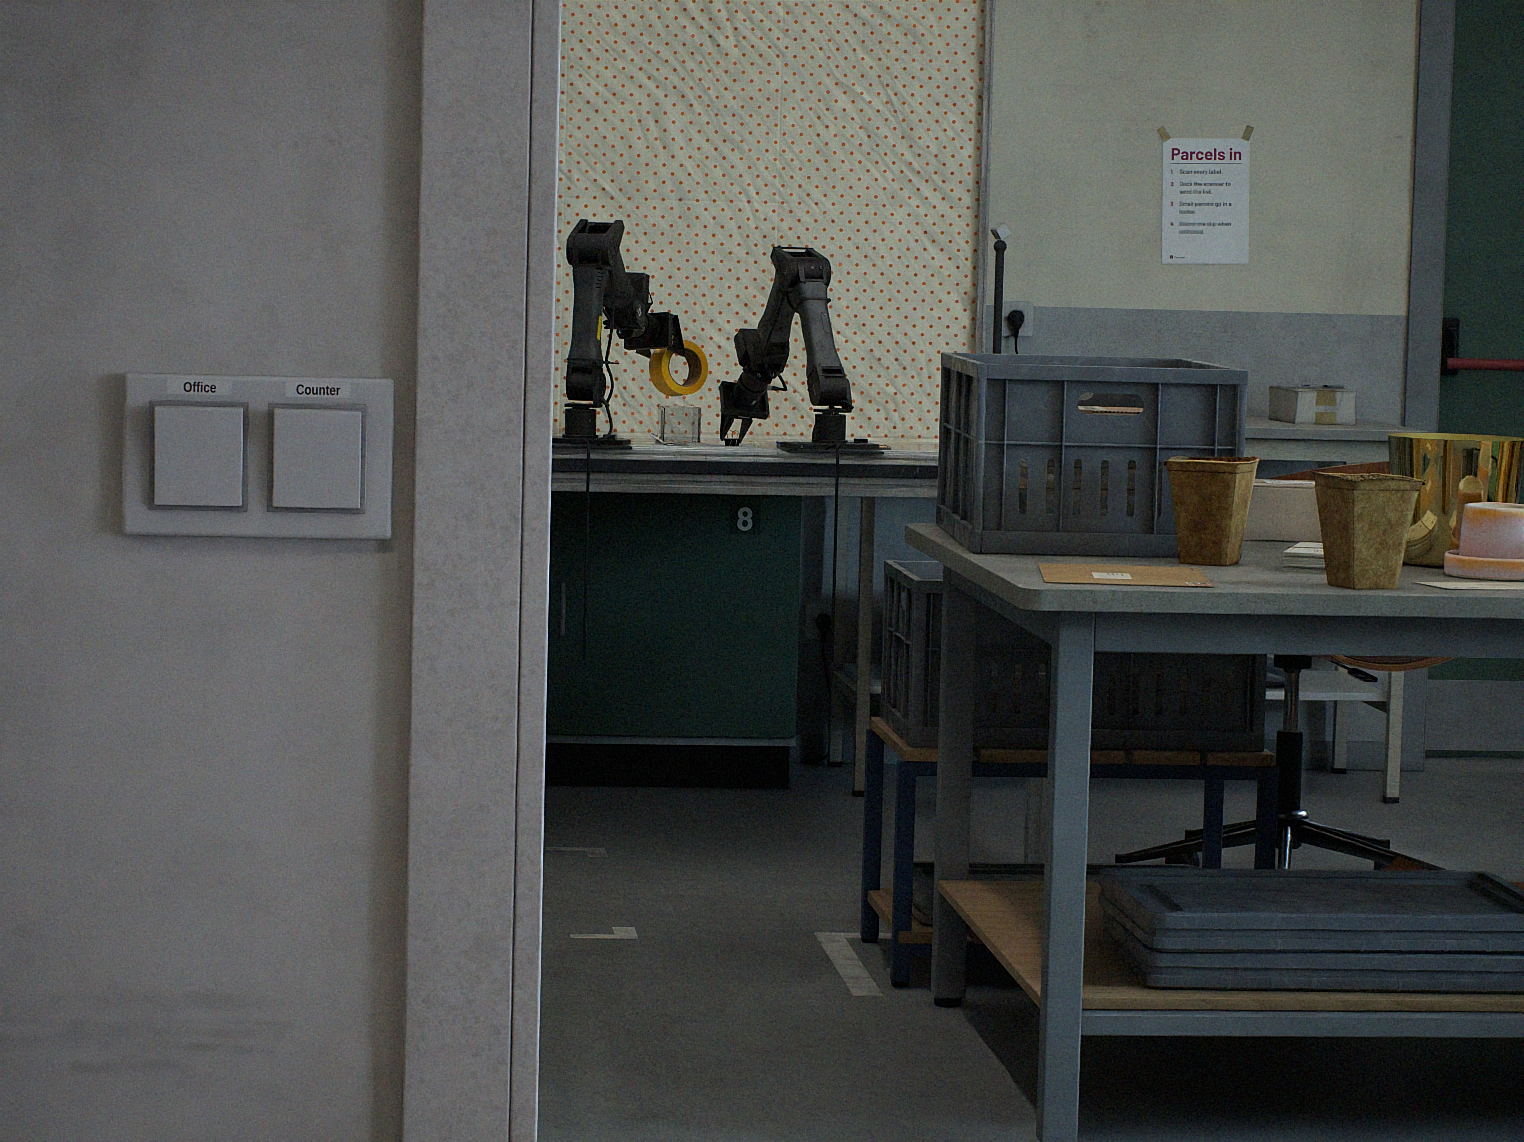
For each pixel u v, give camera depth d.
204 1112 2.103
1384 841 7.665
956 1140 5.399
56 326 2.059
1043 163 9.267
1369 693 8.898
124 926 2.090
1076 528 5.776
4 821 2.079
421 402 2.069
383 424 2.071
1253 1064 5.962
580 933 6.943
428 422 2.070
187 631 2.079
